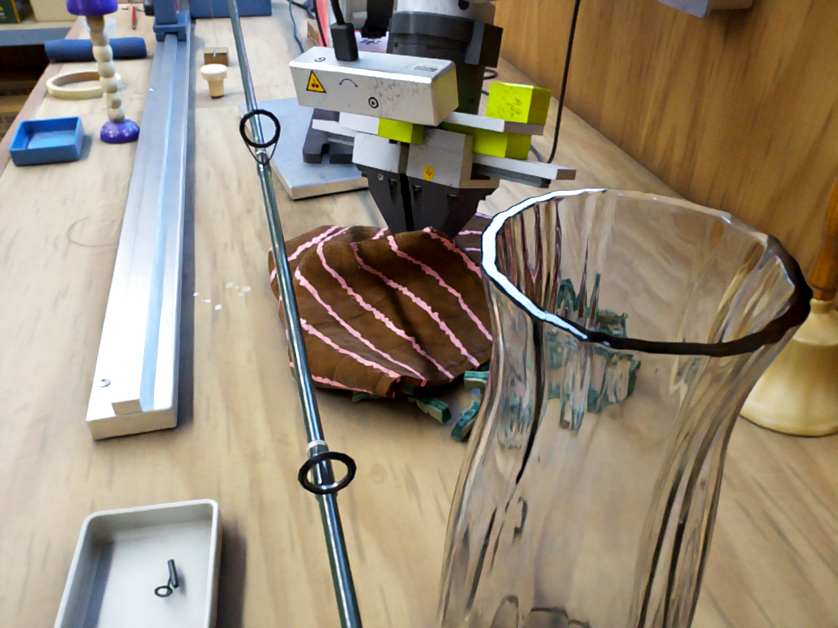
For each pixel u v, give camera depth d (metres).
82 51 0.954
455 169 0.395
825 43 0.471
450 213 0.414
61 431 0.381
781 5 0.503
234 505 0.342
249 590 0.304
